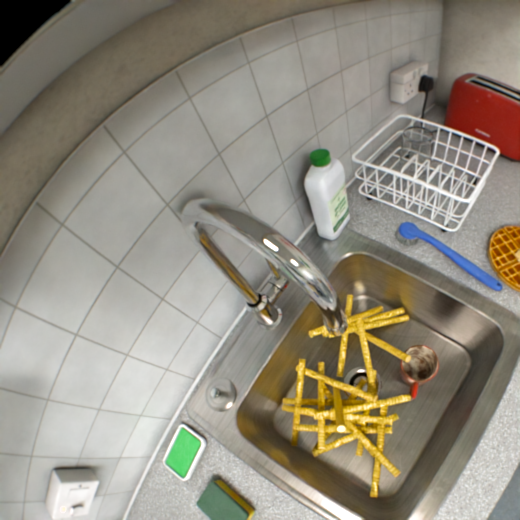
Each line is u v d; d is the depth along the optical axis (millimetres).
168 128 218
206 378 543
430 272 560
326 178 440
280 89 300
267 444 558
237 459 504
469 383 610
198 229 272
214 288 462
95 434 346
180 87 187
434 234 585
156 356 414
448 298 558
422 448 644
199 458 505
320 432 599
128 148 194
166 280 359
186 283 398
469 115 572
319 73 325
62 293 216
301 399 656
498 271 542
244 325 563
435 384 678
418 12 315
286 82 297
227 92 242
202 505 456
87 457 340
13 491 189
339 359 693
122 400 380
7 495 176
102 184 195
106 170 188
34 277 172
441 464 479
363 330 656
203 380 543
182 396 528
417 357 684
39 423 235
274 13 177
